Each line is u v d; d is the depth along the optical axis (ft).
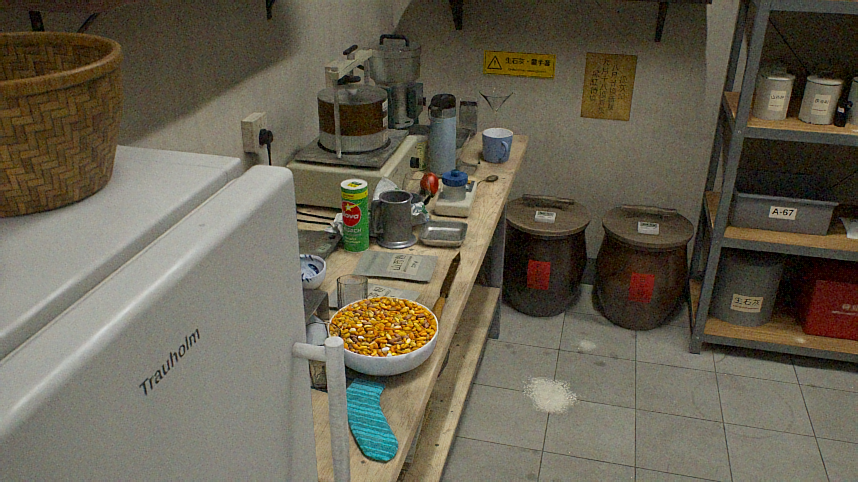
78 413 1.681
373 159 6.852
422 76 10.599
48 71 2.652
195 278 2.113
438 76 10.543
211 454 2.332
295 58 7.317
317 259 5.797
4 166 2.134
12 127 2.079
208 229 2.234
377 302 5.189
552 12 9.798
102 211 2.311
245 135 6.416
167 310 1.990
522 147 8.666
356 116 6.814
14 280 1.929
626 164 10.461
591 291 11.248
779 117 8.603
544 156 10.693
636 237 9.636
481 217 6.952
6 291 1.880
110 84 2.305
